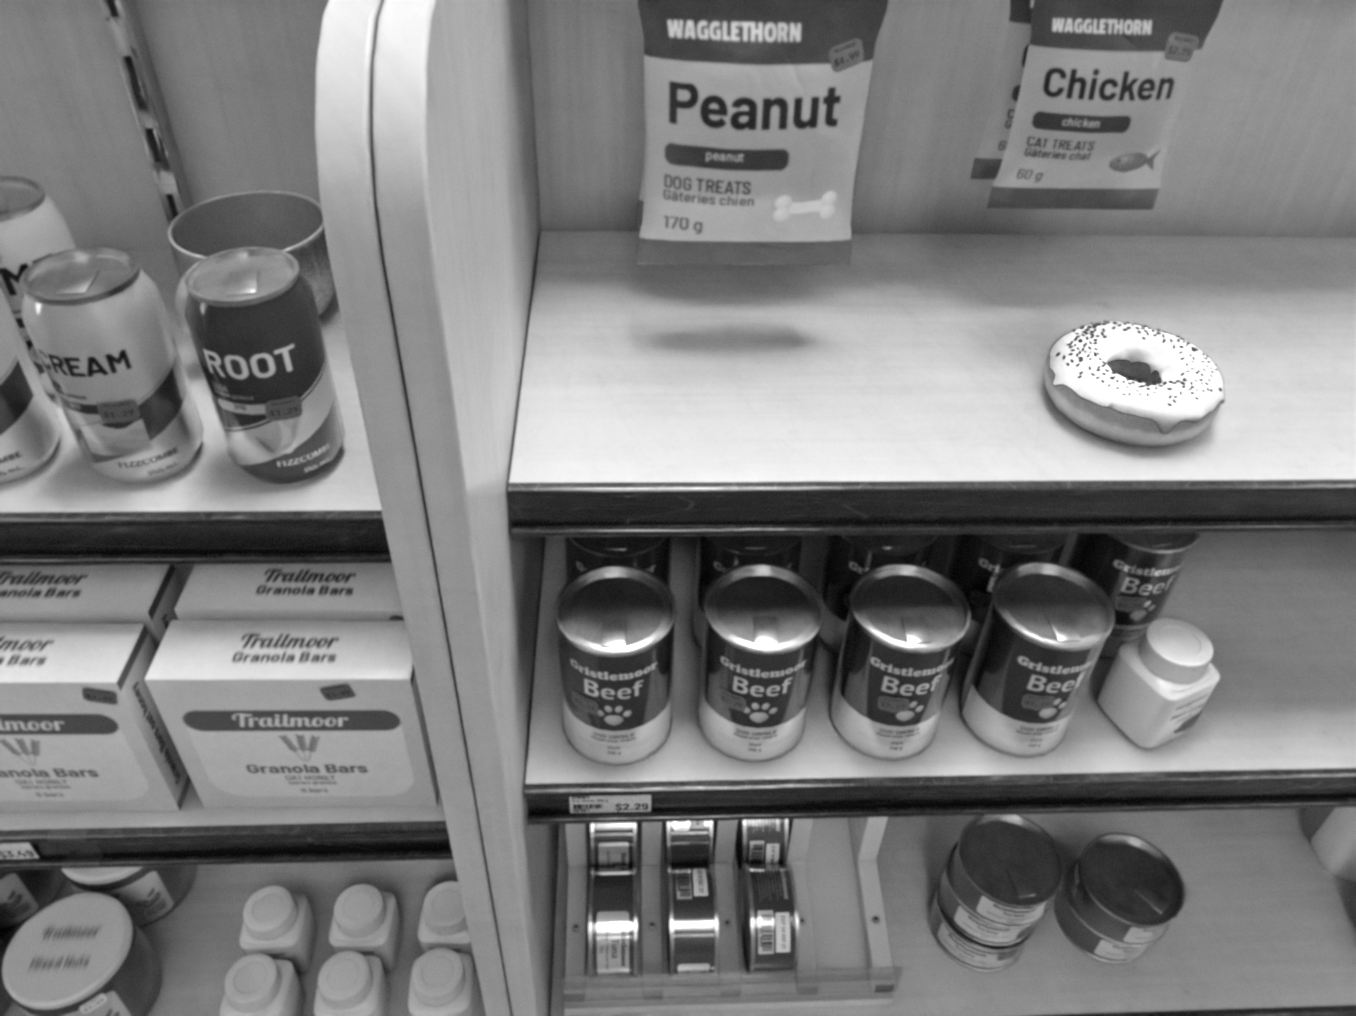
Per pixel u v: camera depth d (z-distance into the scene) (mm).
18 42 730
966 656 770
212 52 740
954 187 831
